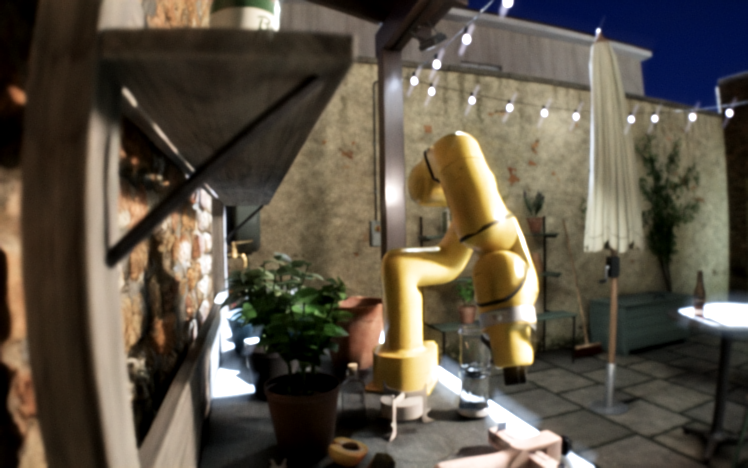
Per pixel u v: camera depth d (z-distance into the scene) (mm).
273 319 615
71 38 222
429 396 843
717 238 4997
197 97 322
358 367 1034
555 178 4251
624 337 3763
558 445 538
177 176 1018
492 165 4050
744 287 4833
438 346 3895
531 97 4183
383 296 906
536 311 4182
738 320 1776
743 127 4765
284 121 411
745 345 3649
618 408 2632
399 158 2586
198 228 1493
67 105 222
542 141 4212
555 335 4244
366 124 3724
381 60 2585
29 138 216
